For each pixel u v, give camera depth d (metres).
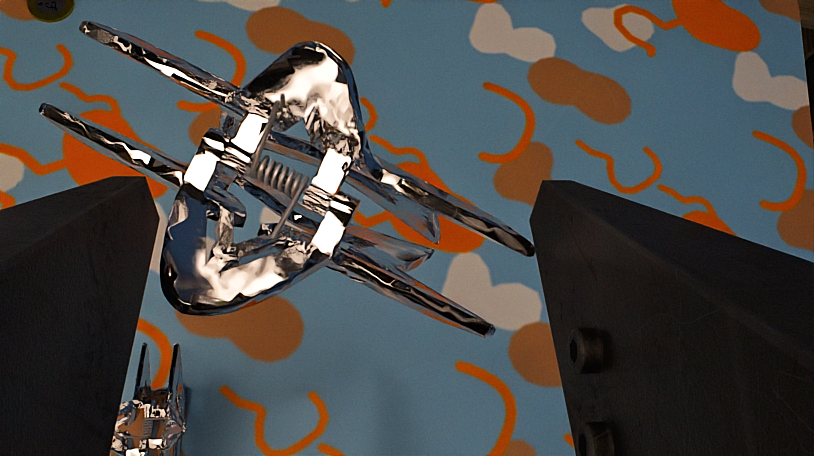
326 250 0.108
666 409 0.073
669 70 0.517
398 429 0.398
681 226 0.089
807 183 0.497
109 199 0.096
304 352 0.407
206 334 0.403
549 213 0.115
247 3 0.488
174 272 0.093
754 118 0.511
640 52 0.519
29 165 0.425
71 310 0.083
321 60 0.097
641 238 0.082
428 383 0.410
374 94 0.476
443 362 0.416
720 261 0.074
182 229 0.100
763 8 0.551
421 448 0.396
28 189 0.420
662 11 0.536
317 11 0.494
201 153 0.108
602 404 0.091
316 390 0.400
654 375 0.076
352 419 0.397
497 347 0.423
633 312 0.081
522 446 0.404
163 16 0.475
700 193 0.482
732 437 0.060
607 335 0.089
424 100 0.479
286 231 0.108
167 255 0.095
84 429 0.087
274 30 0.483
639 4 0.536
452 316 0.116
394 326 0.419
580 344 0.091
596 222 0.093
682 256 0.075
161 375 0.392
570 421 0.104
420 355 0.415
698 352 0.066
